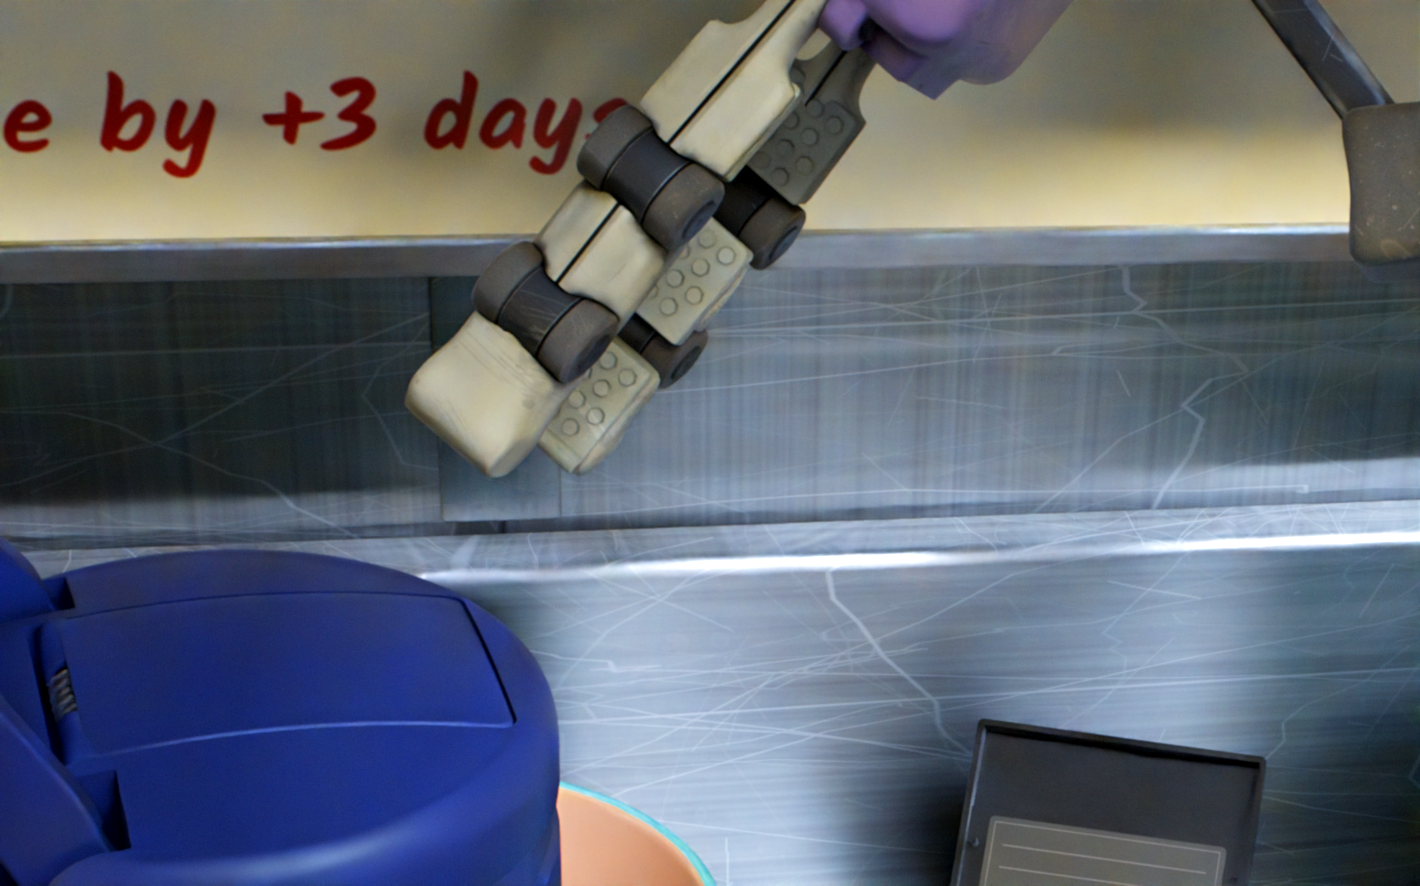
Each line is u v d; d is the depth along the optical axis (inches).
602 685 26.14
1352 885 29.16
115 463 24.85
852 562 26.12
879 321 25.79
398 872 11.86
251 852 11.61
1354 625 27.63
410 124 23.55
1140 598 26.95
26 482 24.76
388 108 23.45
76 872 11.50
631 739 26.48
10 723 11.33
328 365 24.85
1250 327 26.64
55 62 22.69
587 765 26.51
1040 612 26.79
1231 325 26.59
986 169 24.86
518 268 19.02
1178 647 27.31
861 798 27.34
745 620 26.14
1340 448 27.49
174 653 12.45
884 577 26.24
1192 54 24.76
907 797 27.45
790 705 26.68
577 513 26.05
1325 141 25.43
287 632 12.68
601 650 25.96
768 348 25.68
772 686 26.53
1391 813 28.83
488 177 23.91
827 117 20.77
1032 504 27.04
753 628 26.20
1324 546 27.14
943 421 26.41
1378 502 27.70
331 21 23.01
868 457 26.42
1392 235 19.10
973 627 26.70
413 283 24.66
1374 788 28.63
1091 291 26.11
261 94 23.17
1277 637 27.50
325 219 23.78
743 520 26.45
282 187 23.57
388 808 11.92
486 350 19.17
